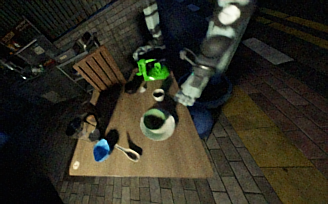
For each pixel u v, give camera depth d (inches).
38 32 72.49
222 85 38.94
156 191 36.64
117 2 56.79
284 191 26.37
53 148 72.02
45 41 72.45
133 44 76.39
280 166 28.88
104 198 42.15
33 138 90.46
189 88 13.52
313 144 28.61
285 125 32.81
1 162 89.55
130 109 25.89
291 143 30.35
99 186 45.47
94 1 59.65
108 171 19.46
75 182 51.16
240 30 24.42
